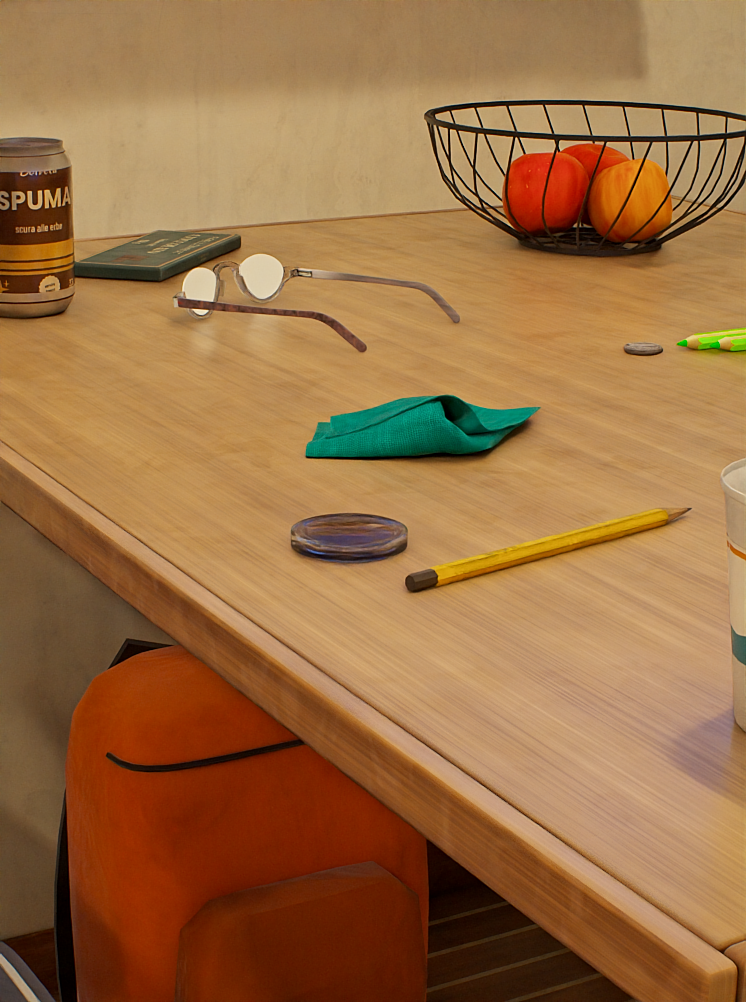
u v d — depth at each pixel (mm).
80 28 1645
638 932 557
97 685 1593
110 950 1583
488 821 623
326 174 1794
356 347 1242
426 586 824
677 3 1932
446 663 746
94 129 1675
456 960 1944
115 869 1547
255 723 1551
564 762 662
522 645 765
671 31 1937
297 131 1768
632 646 765
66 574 1770
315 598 813
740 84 1995
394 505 937
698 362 1228
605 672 739
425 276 1490
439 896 2071
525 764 660
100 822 1556
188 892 1549
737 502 658
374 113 1801
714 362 1229
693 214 1800
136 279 1462
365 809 1613
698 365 1220
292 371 1193
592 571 849
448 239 1649
